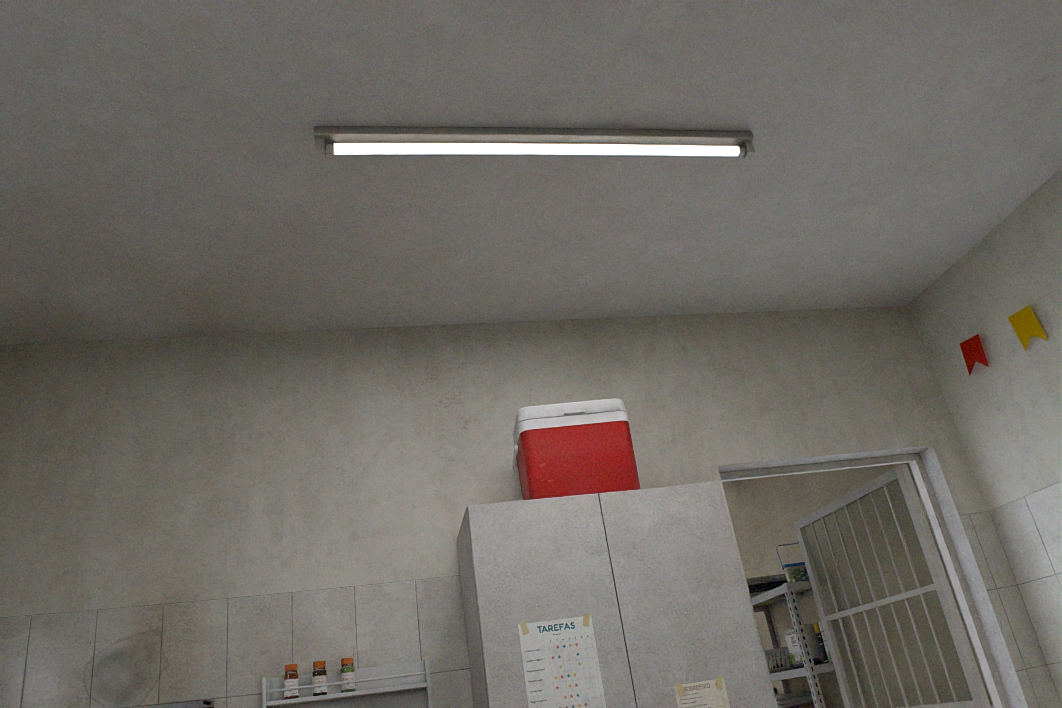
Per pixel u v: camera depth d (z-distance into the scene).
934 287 3.174
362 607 2.399
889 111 2.151
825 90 2.040
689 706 2.002
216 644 2.277
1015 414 2.780
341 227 2.296
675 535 2.224
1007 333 2.800
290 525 2.482
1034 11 1.862
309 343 2.802
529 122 2.005
